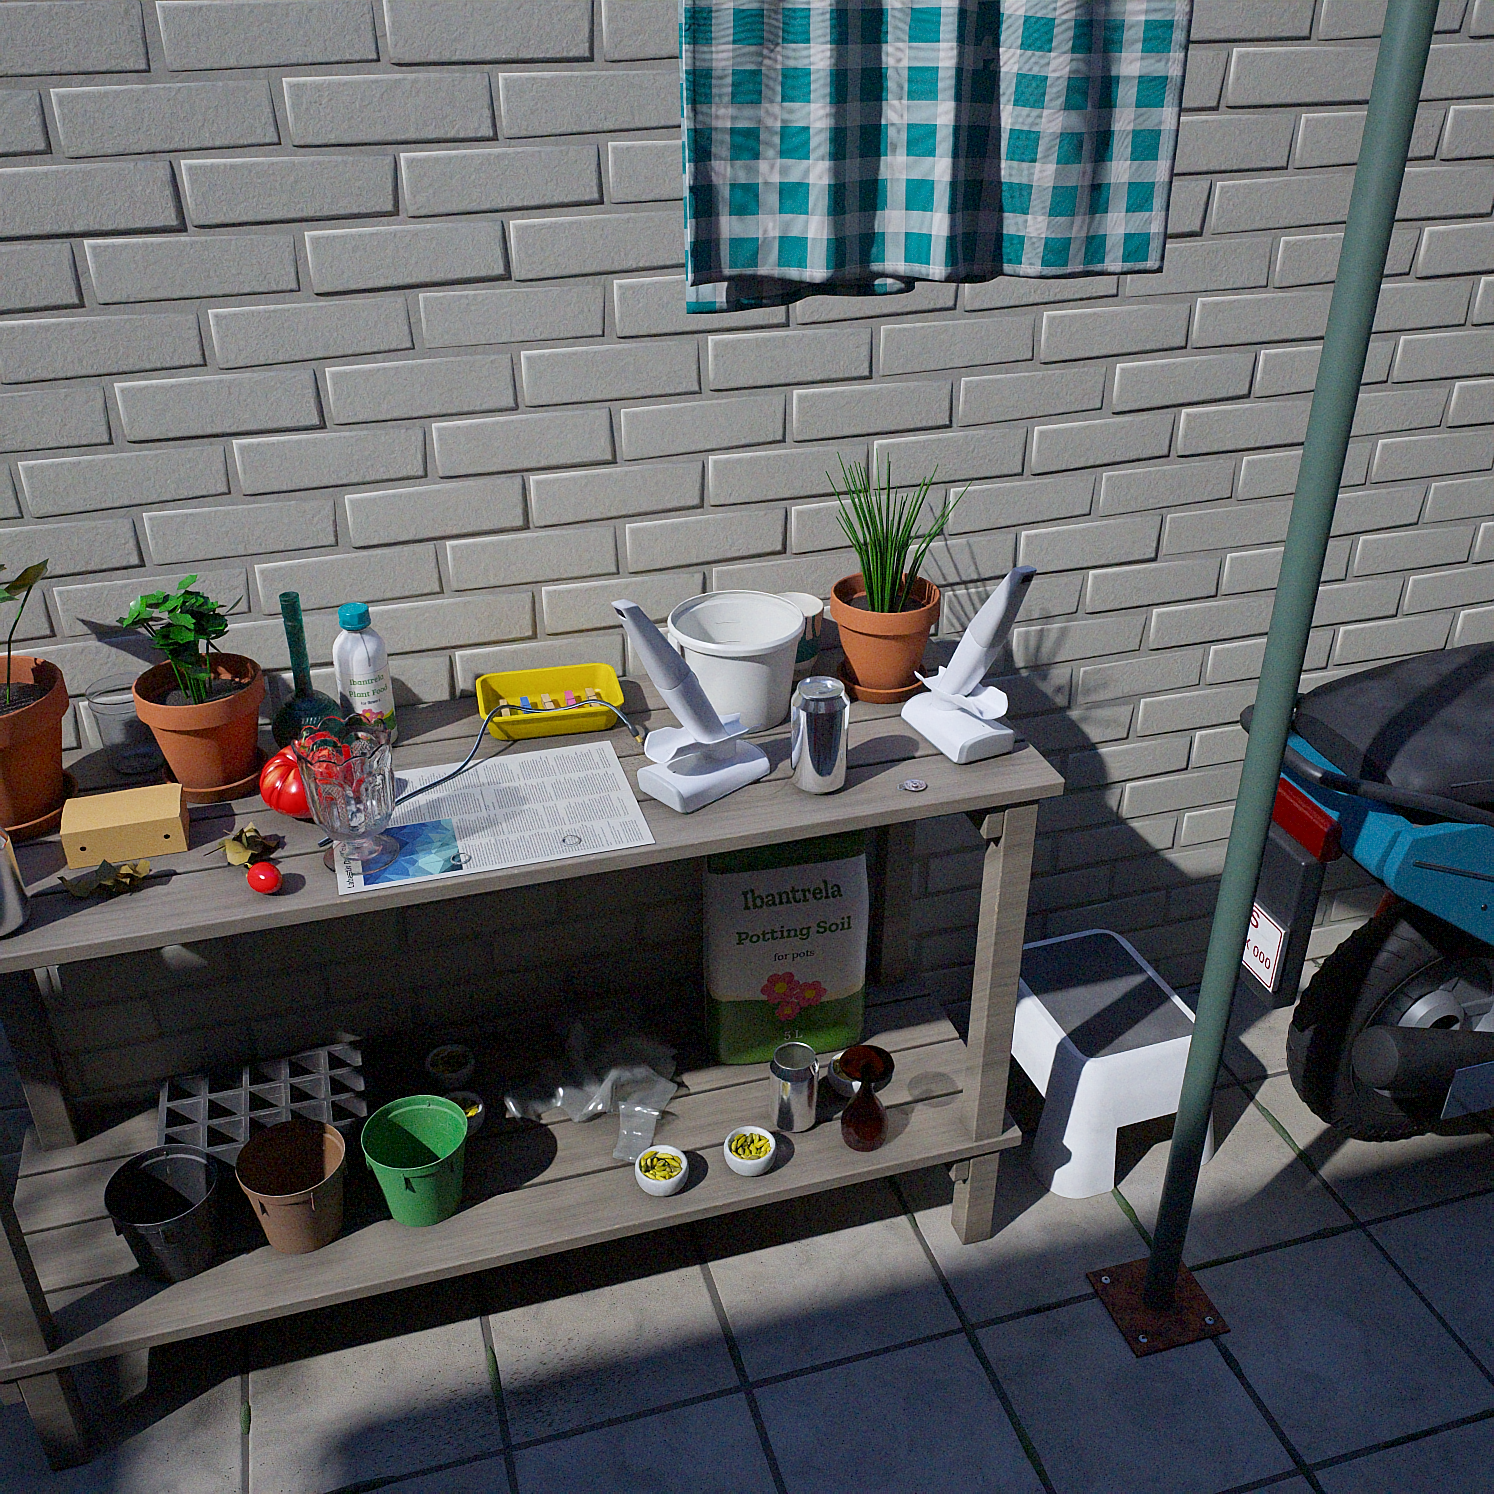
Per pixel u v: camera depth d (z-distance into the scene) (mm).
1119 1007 2196
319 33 1510
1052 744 2234
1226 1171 2209
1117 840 2366
